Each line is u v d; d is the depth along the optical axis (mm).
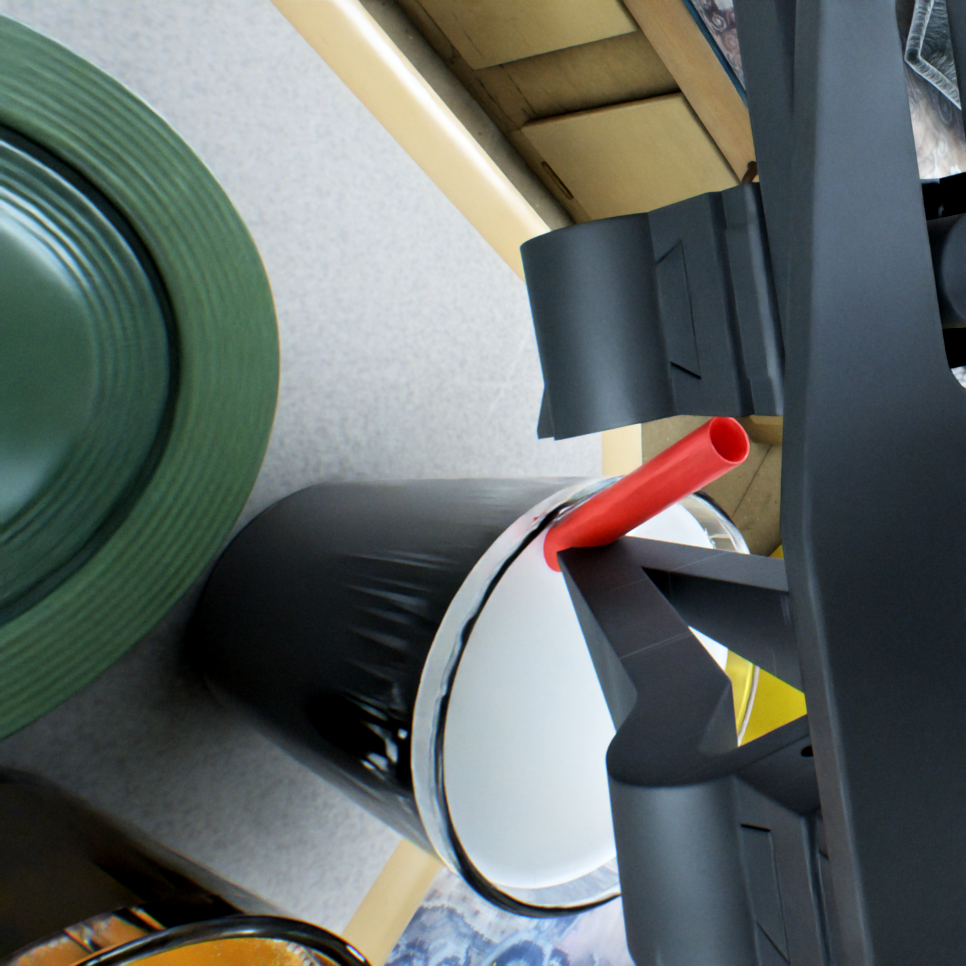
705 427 142
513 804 156
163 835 192
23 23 129
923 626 58
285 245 214
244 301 150
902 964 56
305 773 214
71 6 183
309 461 217
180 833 194
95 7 186
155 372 139
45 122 130
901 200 60
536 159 1062
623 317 89
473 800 150
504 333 259
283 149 214
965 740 60
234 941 130
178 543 141
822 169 56
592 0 827
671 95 892
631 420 89
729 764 93
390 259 234
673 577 143
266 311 153
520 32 891
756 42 75
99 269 134
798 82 58
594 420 90
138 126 139
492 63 939
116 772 186
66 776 179
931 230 84
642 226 90
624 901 94
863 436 57
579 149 989
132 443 137
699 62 831
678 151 933
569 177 1032
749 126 867
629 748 97
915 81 885
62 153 131
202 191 145
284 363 213
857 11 59
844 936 56
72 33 183
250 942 132
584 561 150
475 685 151
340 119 225
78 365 129
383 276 232
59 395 127
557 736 163
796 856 84
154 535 139
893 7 61
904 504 58
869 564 56
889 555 57
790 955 87
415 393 238
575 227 89
